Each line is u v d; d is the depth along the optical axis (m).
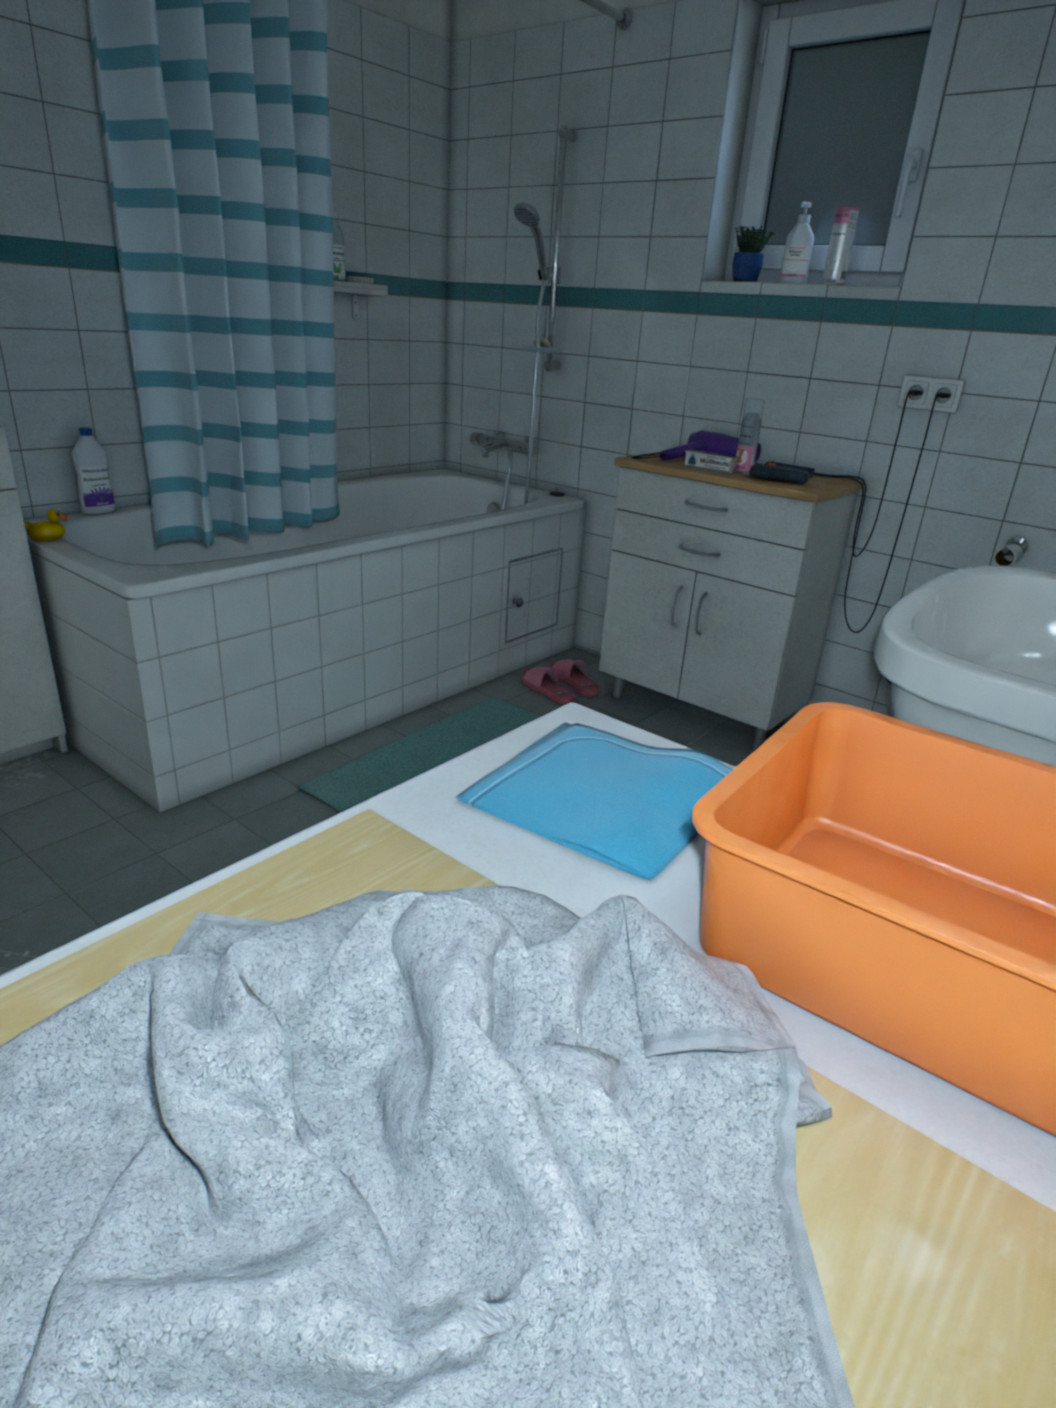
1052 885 0.512
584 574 3.122
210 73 1.640
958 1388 0.276
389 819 0.566
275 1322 0.240
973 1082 0.381
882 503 2.365
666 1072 0.357
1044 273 1.978
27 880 1.778
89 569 1.896
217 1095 0.309
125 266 1.653
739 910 0.427
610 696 2.848
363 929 0.373
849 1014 0.409
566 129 2.590
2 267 2.053
